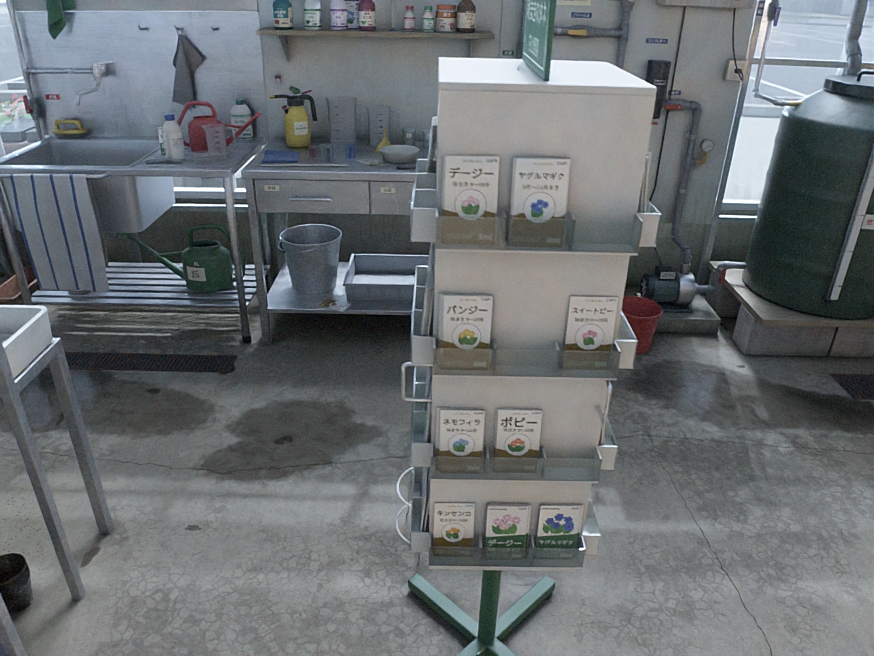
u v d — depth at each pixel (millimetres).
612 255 1007
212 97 3061
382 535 1998
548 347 1082
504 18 2894
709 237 3378
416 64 2987
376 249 3563
